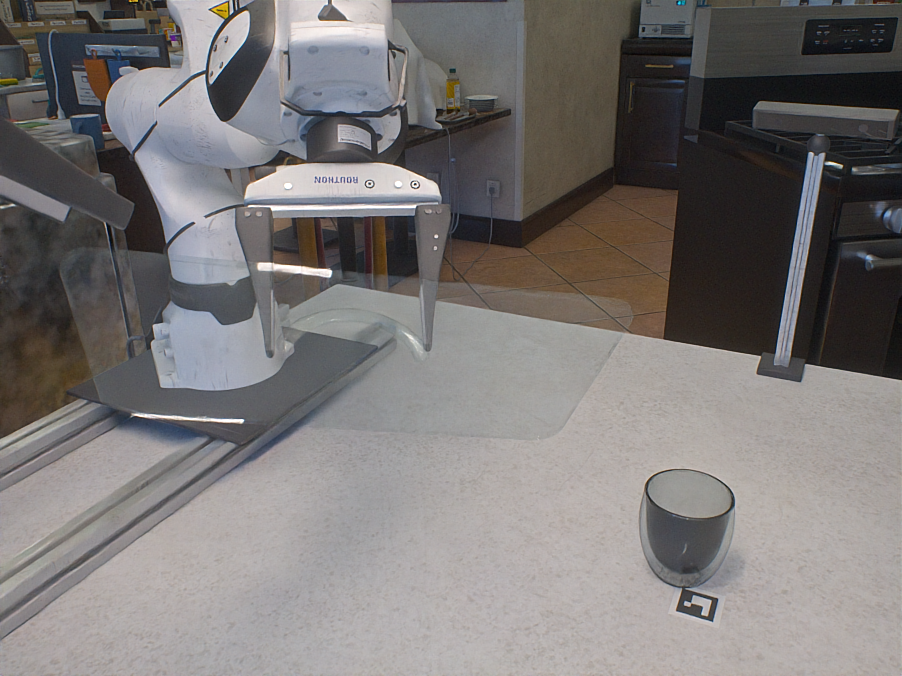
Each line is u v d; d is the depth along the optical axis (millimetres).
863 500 856
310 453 961
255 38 598
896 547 784
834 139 1701
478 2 3823
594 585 741
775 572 754
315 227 2284
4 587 692
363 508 857
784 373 1116
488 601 724
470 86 4001
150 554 792
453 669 652
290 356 1108
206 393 1009
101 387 1029
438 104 3768
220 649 676
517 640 680
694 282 2093
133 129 932
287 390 1014
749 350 1845
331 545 801
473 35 3896
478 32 3878
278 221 4741
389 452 960
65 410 986
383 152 702
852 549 783
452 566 769
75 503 874
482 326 1315
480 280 3724
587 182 4951
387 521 835
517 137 3978
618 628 691
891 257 1535
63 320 1739
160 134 910
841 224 1499
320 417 1042
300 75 524
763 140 1864
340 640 683
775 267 1709
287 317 1321
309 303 1424
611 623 696
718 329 1984
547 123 4235
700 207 2025
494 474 913
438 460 942
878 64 2015
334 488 892
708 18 1904
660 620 699
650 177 5367
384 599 728
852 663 651
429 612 712
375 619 705
